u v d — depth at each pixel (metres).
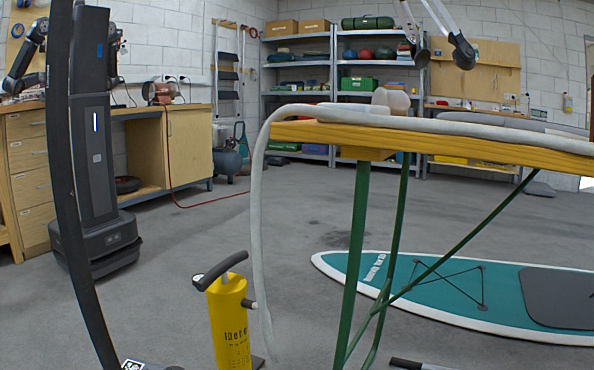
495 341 0.963
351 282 0.521
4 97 1.623
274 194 2.961
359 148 0.455
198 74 3.364
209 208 2.551
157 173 2.548
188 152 2.701
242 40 3.976
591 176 0.282
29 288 1.202
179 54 3.121
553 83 2.923
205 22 3.347
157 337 1.056
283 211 2.505
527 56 3.031
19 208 1.393
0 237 1.297
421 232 2.068
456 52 0.414
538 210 2.420
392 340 1.066
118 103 2.593
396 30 3.363
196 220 2.283
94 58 1.252
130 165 2.733
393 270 0.923
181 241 1.921
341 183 3.376
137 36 2.615
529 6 2.823
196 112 2.715
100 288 1.326
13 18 1.490
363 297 1.362
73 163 1.274
